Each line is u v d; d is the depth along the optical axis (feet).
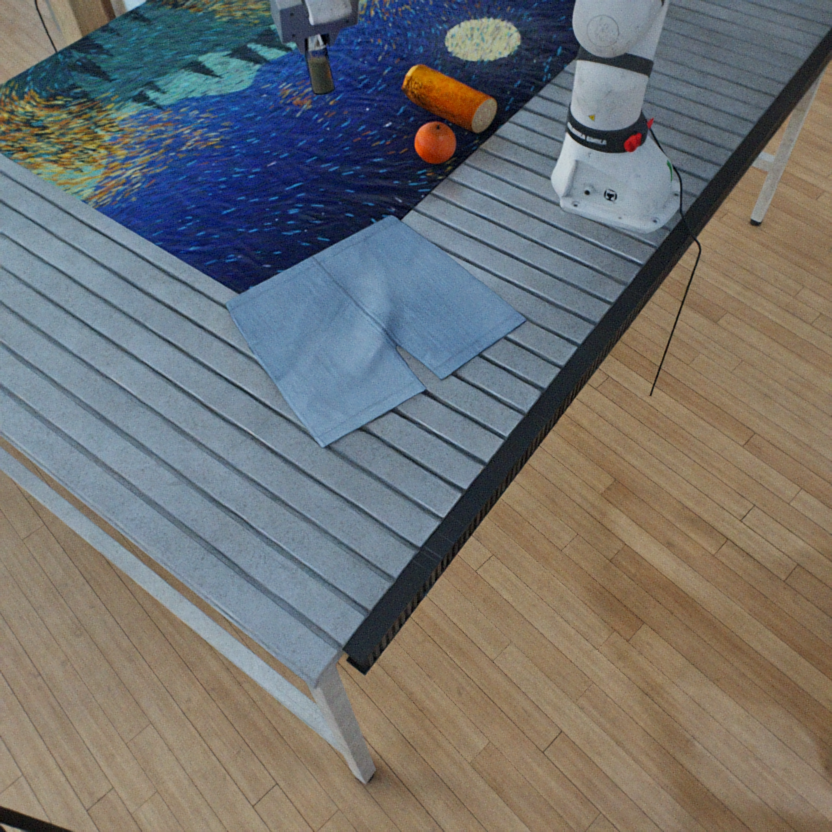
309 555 3.164
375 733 4.953
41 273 4.148
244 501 3.317
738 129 4.698
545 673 5.141
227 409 3.598
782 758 4.804
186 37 5.464
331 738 4.273
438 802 4.715
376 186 4.480
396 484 3.344
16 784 4.838
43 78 5.216
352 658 3.035
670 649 5.210
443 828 4.634
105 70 5.251
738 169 4.499
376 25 5.487
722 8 5.498
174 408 3.610
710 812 4.644
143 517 3.285
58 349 3.837
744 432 6.185
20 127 4.904
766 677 5.088
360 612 3.061
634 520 5.767
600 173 4.126
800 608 5.348
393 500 3.300
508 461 3.407
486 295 3.951
